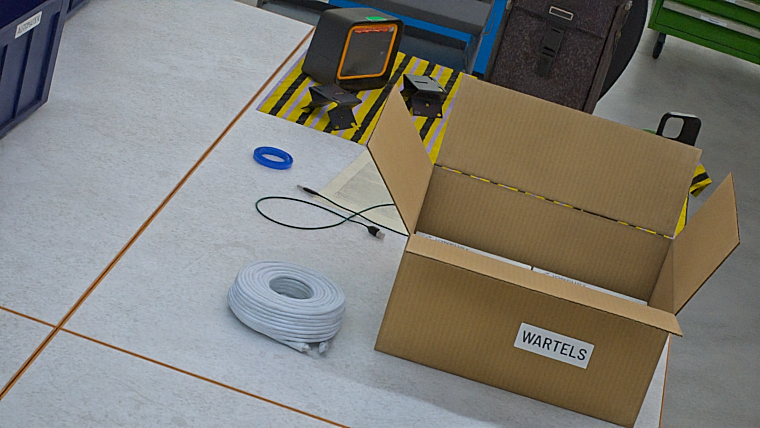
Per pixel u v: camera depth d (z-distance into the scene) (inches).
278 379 101.04
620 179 113.98
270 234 117.53
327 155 131.97
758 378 197.73
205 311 105.85
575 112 113.39
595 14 139.79
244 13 155.43
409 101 146.59
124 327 101.60
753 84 298.45
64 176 117.03
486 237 116.15
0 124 118.92
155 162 122.81
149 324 102.68
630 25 146.47
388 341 106.73
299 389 100.67
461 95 113.80
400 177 106.55
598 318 104.40
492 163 114.50
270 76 143.45
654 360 104.86
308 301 105.62
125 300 104.43
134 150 123.66
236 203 120.39
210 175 123.31
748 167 260.11
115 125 126.61
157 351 100.20
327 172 129.16
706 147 262.97
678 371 194.04
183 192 119.72
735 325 208.88
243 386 99.32
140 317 103.12
